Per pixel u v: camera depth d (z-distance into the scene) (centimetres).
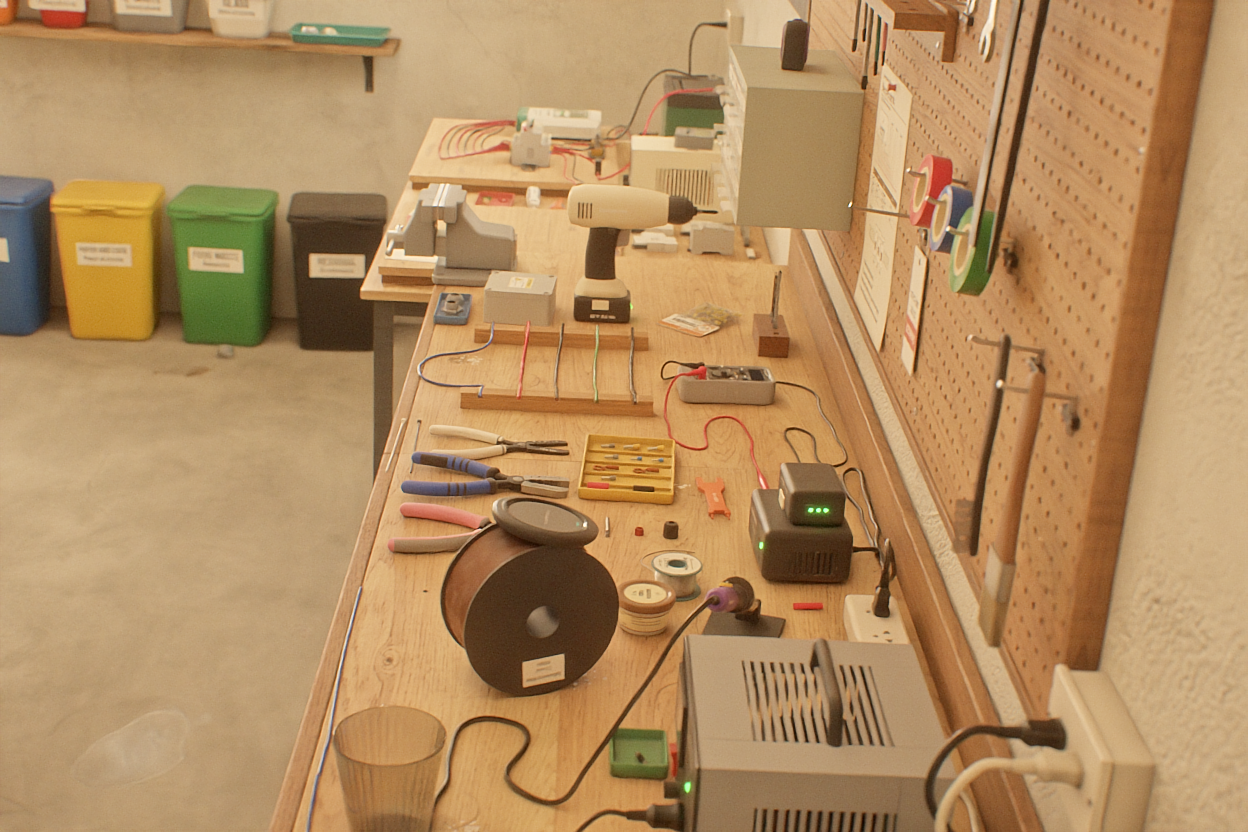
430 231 276.0
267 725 315.3
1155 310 111.8
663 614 170.9
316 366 491.0
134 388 467.4
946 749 116.9
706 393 231.4
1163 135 107.6
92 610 351.7
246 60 500.8
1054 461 126.8
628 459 212.0
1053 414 127.6
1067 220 126.3
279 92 504.3
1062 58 129.7
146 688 324.9
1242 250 98.8
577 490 203.2
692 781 127.9
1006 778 138.1
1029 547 132.5
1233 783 96.5
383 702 156.9
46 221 502.3
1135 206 109.8
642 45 500.7
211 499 404.3
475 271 277.7
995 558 126.0
